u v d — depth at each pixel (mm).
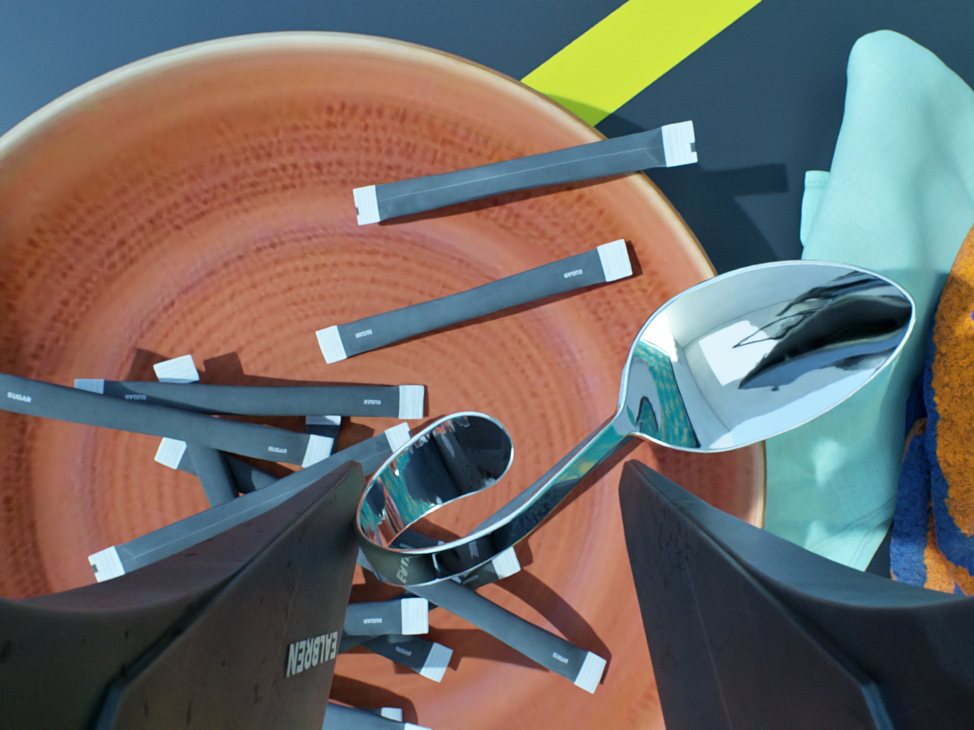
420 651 247
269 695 92
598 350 249
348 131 220
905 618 52
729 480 234
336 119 217
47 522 226
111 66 236
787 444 263
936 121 263
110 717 55
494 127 218
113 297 225
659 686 122
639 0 261
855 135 247
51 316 217
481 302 231
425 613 236
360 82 209
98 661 55
